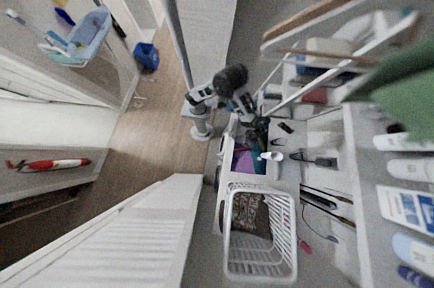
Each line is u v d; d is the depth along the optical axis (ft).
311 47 1.684
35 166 2.828
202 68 3.184
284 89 2.054
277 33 0.749
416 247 0.828
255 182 2.169
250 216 1.950
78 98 4.701
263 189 1.672
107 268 0.931
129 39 5.129
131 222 1.527
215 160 5.200
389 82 0.490
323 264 1.633
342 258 1.544
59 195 4.381
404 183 1.049
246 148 2.303
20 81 3.710
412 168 0.941
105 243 1.174
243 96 1.034
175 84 6.131
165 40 6.873
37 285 0.806
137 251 1.098
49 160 3.094
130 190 4.779
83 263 0.975
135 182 4.862
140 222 1.561
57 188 3.581
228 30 2.095
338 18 0.557
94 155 4.579
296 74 1.933
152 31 7.015
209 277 1.296
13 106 5.523
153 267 0.974
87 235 1.262
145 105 5.767
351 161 1.123
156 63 6.119
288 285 1.305
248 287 1.240
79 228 1.871
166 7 0.989
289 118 3.154
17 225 4.351
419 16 0.594
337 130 1.917
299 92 1.637
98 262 0.985
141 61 5.807
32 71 2.774
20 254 4.139
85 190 4.724
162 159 5.136
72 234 1.740
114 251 1.087
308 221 2.075
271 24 2.284
